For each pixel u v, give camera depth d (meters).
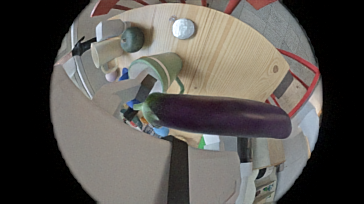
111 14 0.109
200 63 0.163
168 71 0.112
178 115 0.055
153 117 0.058
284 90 0.365
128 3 0.130
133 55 0.192
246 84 0.154
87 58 0.137
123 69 0.222
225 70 0.154
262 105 0.054
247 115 0.050
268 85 0.129
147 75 0.054
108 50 0.127
